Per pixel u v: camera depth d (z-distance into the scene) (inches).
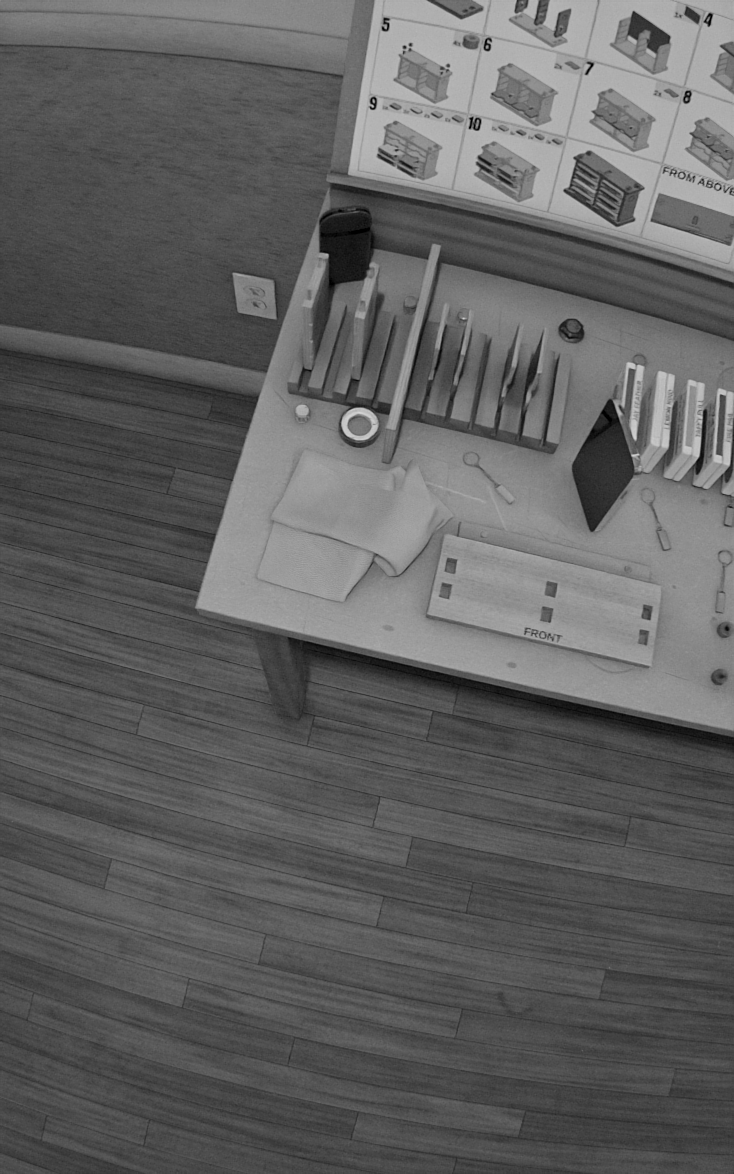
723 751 66.39
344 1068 58.94
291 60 39.98
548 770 65.76
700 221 34.99
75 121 47.03
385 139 35.48
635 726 66.86
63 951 60.74
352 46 32.94
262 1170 56.31
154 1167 56.02
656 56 30.72
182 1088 58.06
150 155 49.05
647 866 63.73
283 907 62.38
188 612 68.55
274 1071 58.72
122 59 41.82
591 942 62.01
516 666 35.74
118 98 44.76
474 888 63.11
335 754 65.75
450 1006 60.49
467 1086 58.67
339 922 62.17
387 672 67.64
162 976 60.55
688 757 66.21
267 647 46.91
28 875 62.29
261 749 65.70
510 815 64.73
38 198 54.65
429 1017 60.22
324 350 38.49
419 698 67.13
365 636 35.94
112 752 65.26
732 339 40.52
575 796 65.22
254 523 37.19
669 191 34.44
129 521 70.55
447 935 62.05
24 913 61.43
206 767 65.19
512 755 66.04
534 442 37.89
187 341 68.77
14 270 63.53
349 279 40.35
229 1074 58.53
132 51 41.18
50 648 67.39
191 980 60.55
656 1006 60.53
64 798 64.11
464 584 36.18
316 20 37.50
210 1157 56.48
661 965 61.48
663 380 36.47
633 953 61.76
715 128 32.12
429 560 36.93
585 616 35.93
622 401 36.17
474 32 31.65
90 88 44.24
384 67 33.33
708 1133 57.32
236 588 36.37
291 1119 57.64
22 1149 55.82
